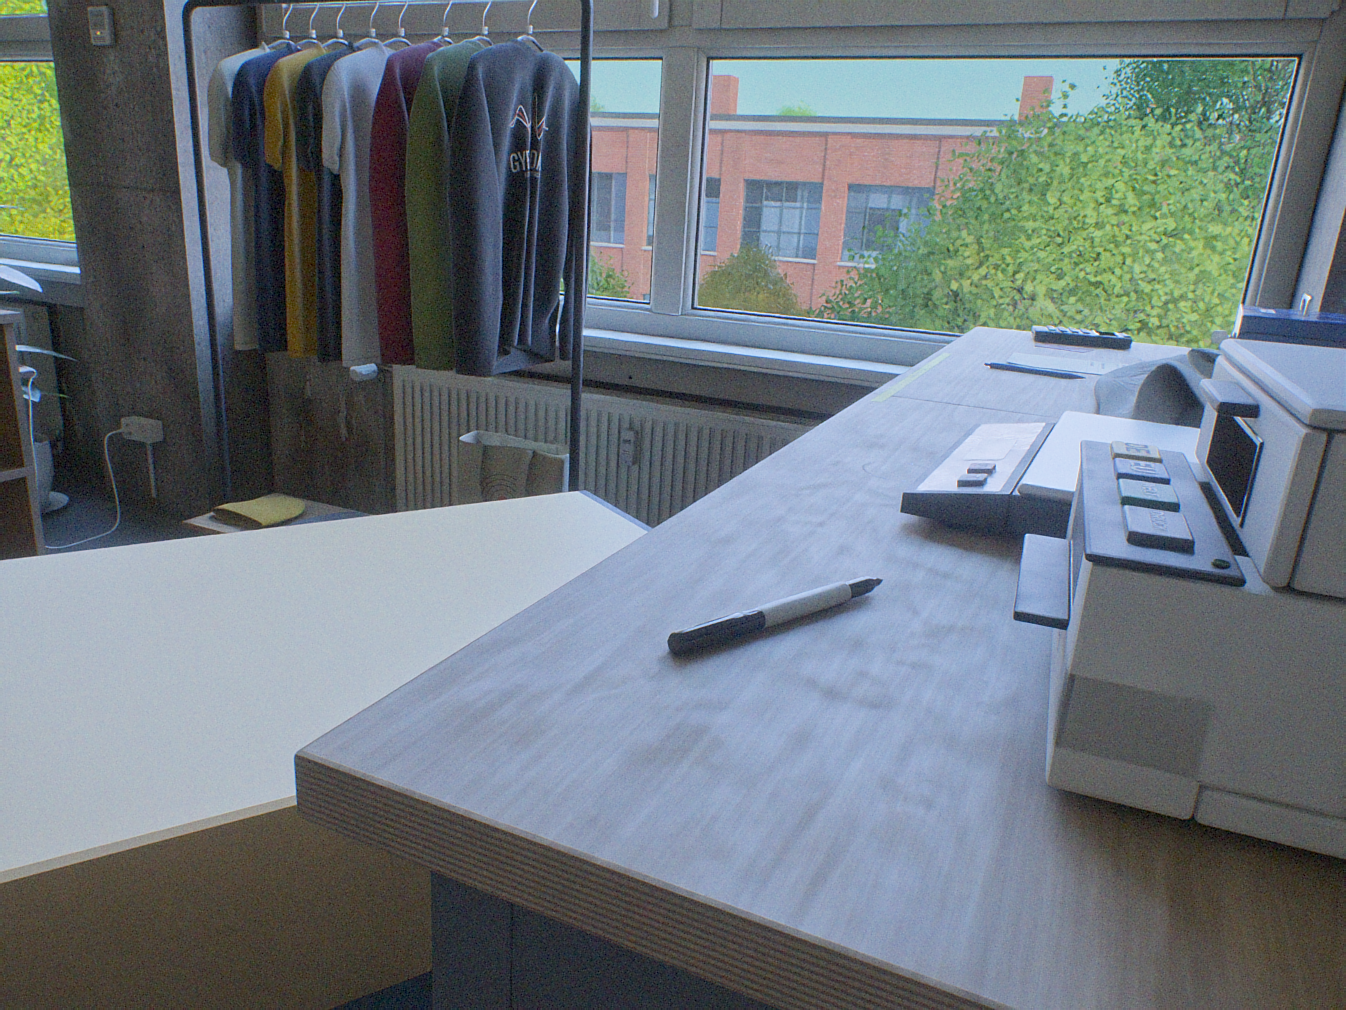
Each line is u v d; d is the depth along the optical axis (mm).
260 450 3308
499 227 2057
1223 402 369
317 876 1153
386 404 3087
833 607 528
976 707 429
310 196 2272
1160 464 448
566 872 321
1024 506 640
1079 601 348
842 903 303
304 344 2334
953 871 320
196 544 1628
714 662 457
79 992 1038
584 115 2064
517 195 2150
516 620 489
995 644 494
